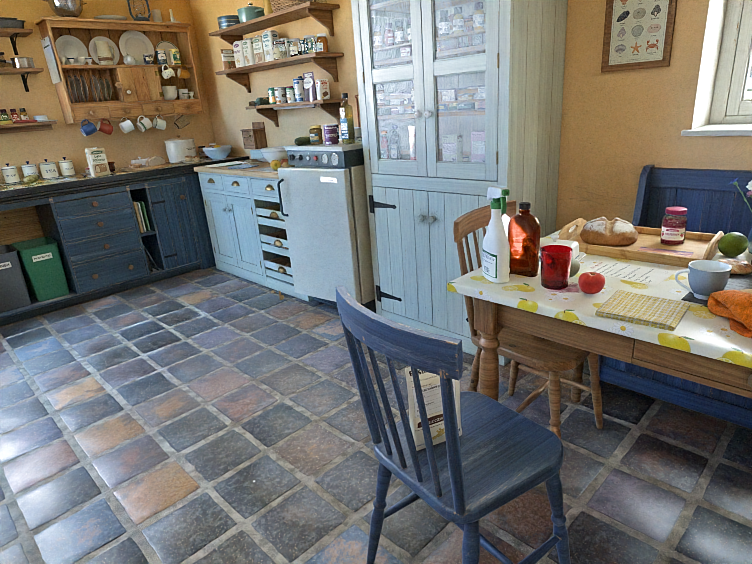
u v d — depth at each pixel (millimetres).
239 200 3721
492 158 2161
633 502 1601
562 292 1317
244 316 3299
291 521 1628
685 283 1316
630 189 2252
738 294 1069
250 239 3793
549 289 1343
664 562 1397
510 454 1196
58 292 3663
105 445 2083
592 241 1652
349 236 2827
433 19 2171
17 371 2778
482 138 2198
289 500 1716
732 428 1907
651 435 1902
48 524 1694
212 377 2558
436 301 2655
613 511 1573
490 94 2079
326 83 3231
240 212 3780
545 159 2342
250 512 1677
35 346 3079
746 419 1809
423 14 2194
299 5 3074
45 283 3590
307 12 3105
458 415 1233
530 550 1464
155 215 3981
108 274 3818
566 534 1285
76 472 1934
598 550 1445
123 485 1849
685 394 1937
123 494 1802
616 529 1509
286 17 3344
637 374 2064
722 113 2134
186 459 1962
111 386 2547
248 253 3881
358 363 1178
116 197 3751
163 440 2091
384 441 1206
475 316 1486
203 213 4259
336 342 2840
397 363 2558
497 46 1996
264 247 3667
